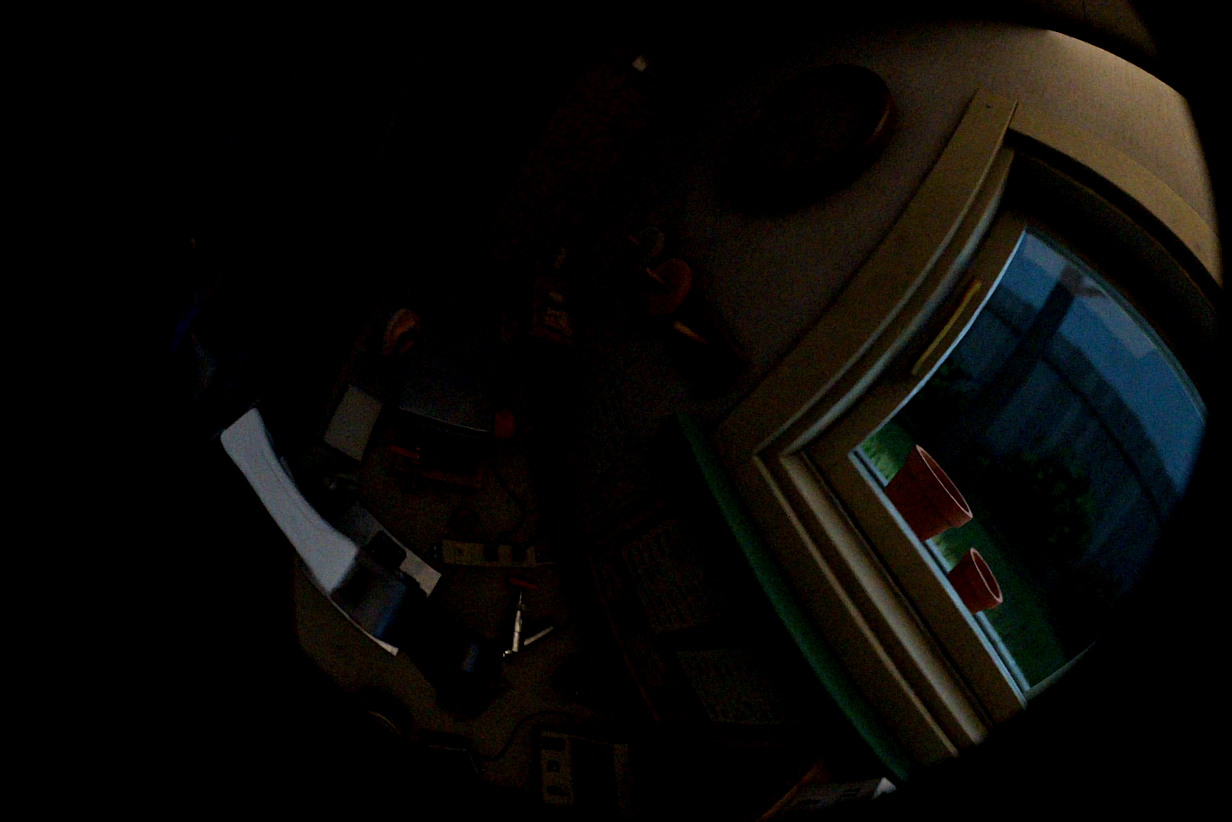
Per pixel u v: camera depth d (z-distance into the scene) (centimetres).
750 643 16.8
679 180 62.2
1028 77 13.6
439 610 19.4
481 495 47.0
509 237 92.1
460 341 46.6
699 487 26.6
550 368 79.9
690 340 39.4
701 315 39.6
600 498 43.7
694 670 17.3
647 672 20.0
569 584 40.7
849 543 19.9
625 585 30.8
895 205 26.3
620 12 109.1
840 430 28.1
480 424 37.6
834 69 34.1
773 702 10.2
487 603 27.4
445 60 100.7
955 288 23.6
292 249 71.4
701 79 80.2
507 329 86.3
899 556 17.3
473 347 48.2
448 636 8.0
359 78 74.7
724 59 74.8
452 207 154.3
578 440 55.2
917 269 22.0
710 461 29.1
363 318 106.0
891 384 25.9
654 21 104.6
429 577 23.4
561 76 139.4
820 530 20.6
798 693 9.9
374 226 88.7
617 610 29.4
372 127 95.2
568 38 126.2
